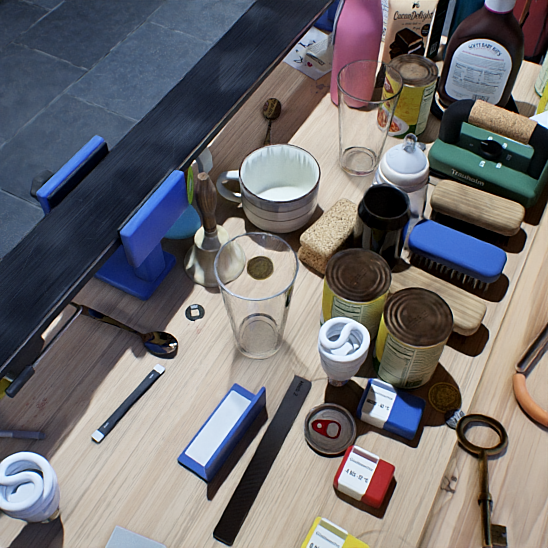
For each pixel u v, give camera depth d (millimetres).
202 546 650
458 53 966
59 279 664
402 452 709
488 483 390
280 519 666
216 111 825
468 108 873
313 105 1057
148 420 730
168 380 759
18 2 2819
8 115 2374
